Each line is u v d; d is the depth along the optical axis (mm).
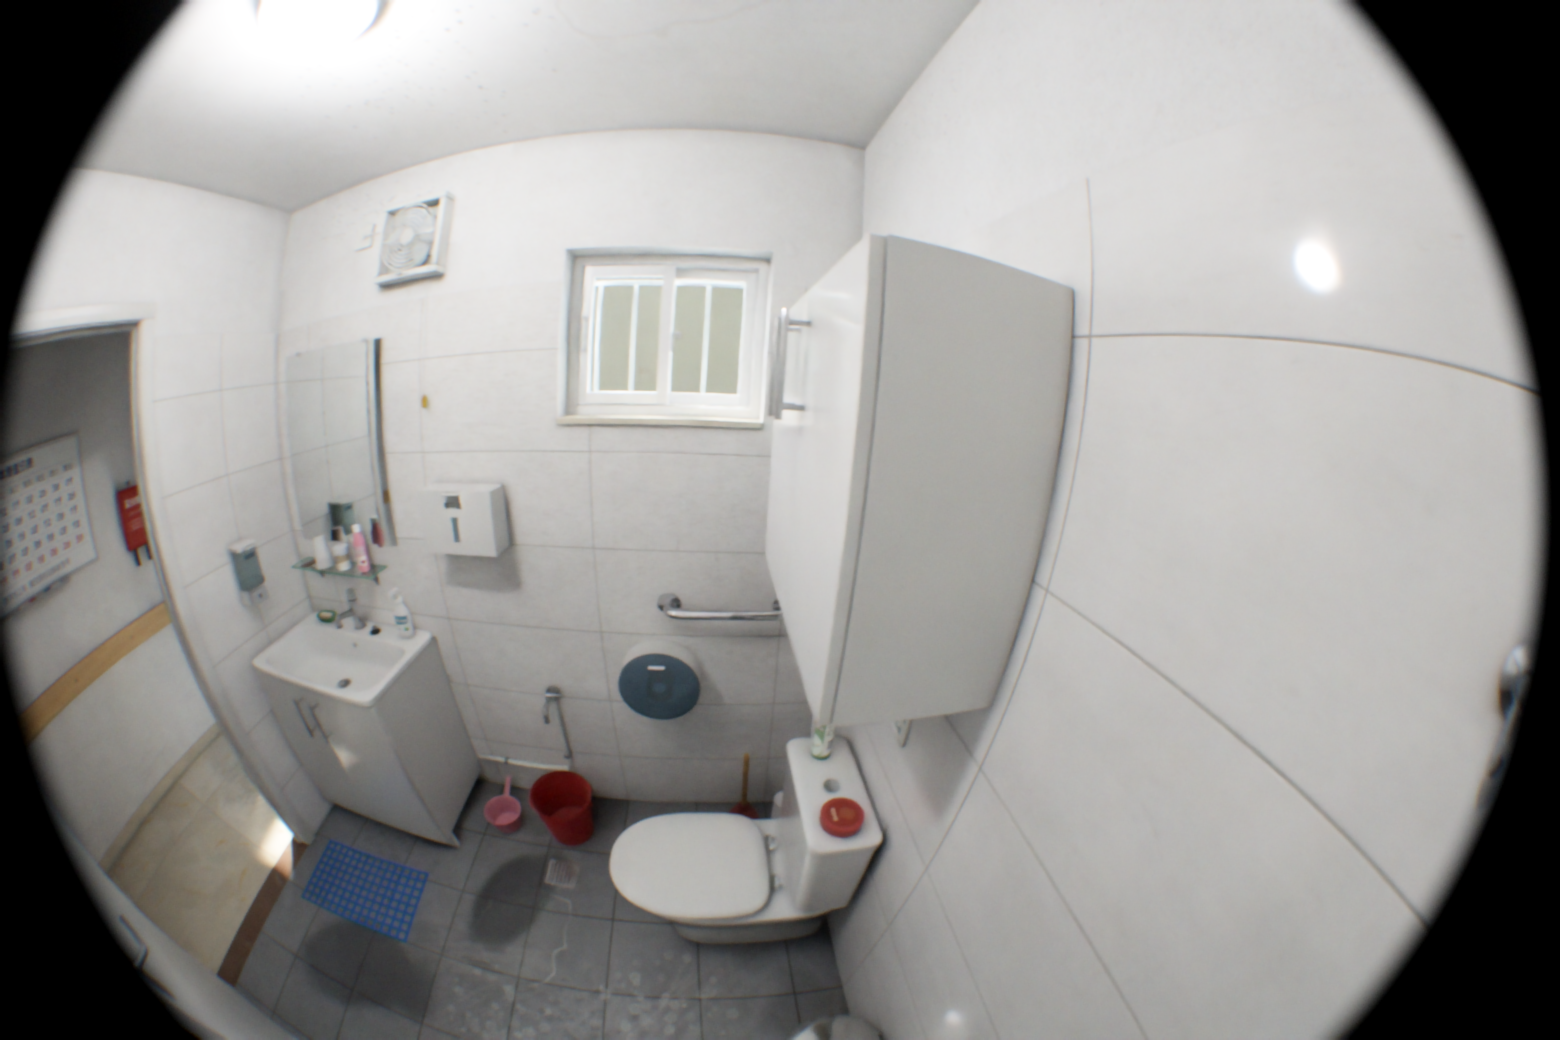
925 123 672
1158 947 163
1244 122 111
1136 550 332
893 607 475
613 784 1602
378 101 474
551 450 1206
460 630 1329
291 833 772
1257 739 166
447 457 1163
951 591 480
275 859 638
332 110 406
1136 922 204
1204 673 236
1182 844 200
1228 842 155
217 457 697
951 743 638
